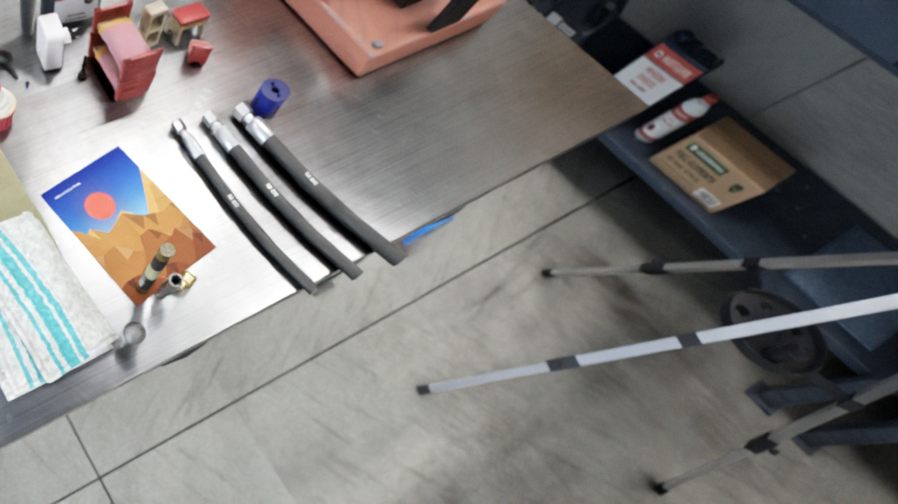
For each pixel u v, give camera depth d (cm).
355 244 76.2
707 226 161.8
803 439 158.8
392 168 81.8
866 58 156.4
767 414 162.3
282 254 73.2
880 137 159.7
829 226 163.5
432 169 82.0
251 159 78.9
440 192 80.4
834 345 148.7
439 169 82.1
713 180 159.6
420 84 88.9
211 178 78.2
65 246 74.1
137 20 92.1
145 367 67.8
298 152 82.3
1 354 65.0
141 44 78.9
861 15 120.8
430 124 85.6
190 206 77.5
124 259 73.6
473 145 84.2
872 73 156.4
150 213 76.7
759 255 158.3
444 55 91.8
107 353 68.3
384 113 86.1
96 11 79.7
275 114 84.0
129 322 66.1
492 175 82.1
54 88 85.2
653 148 172.9
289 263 72.7
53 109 83.5
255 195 78.7
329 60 90.2
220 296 72.1
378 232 74.6
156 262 62.2
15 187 77.5
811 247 160.2
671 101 181.4
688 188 165.2
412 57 91.3
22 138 81.1
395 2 88.9
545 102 88.4
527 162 83.3
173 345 69.1
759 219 163.5
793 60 168.0
